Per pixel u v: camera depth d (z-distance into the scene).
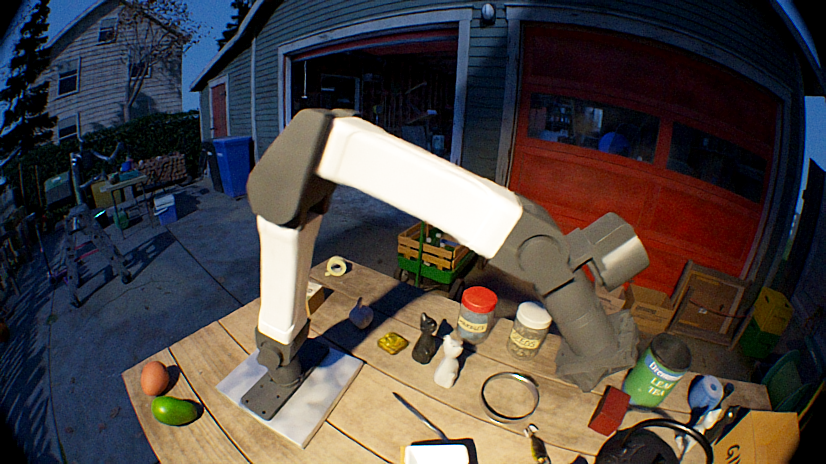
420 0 2.065
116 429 0.634
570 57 1.744
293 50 3.025
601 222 0.245
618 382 0.441
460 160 2.415
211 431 0.323
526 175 2.282
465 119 2.283
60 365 0.708
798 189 0.643
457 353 0.440
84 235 2.387
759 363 0.803
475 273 2.344
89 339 1.044
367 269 0.855
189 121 5.090
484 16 1.794
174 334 1.377
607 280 0.230
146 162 4.079
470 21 1.930
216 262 2.244
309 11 2.711
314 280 0.782
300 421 0.370
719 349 1.180
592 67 1.680
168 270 2.019
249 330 0.569
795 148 0.593
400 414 0.419
